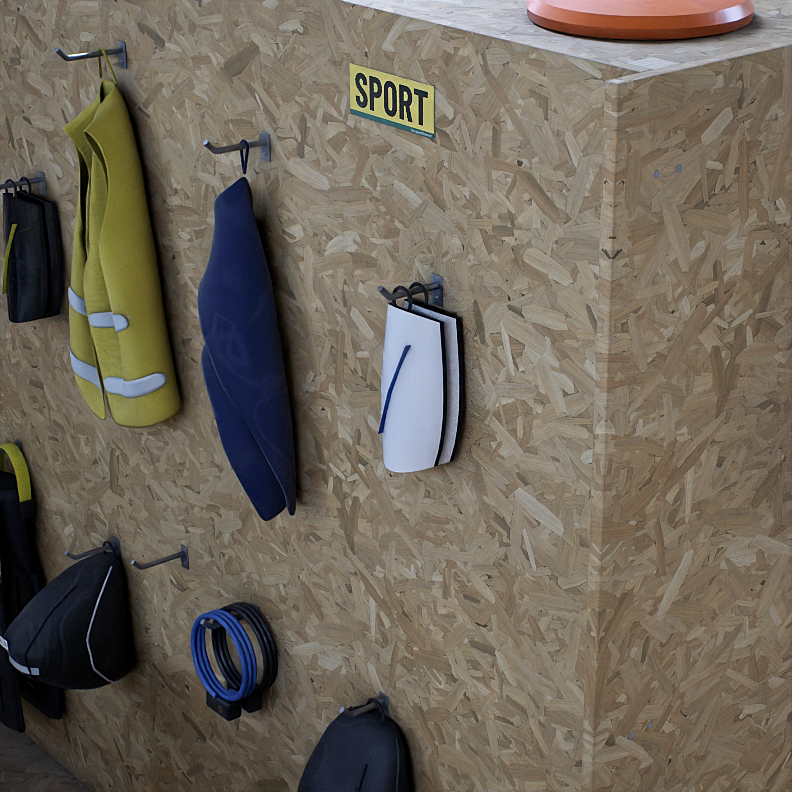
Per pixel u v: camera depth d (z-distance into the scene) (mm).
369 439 2320
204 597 2761
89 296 2638
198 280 2540
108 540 2961
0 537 3136
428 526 2270
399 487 2296
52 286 2832
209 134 2424
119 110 2522
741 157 1906
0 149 2901
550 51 1889
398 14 2062
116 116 2518
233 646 2731
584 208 1910
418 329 2094
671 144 1831
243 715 2762
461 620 2267
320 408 2388
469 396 2140
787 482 2134
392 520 2327
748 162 1916
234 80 2347
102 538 2976
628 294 1858
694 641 2110
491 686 2254
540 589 2130
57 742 3330
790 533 2169
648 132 1805
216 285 2354
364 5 2106
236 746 2805
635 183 1815
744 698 2211
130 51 2524
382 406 2167
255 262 2339
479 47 1972
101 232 2526
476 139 2014
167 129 2502
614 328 1859
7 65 2811
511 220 2003
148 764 3060
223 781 2867
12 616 3288
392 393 2137
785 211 1980
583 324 1957
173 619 2857
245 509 2601
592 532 1955
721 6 2138
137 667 2998
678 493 2008
